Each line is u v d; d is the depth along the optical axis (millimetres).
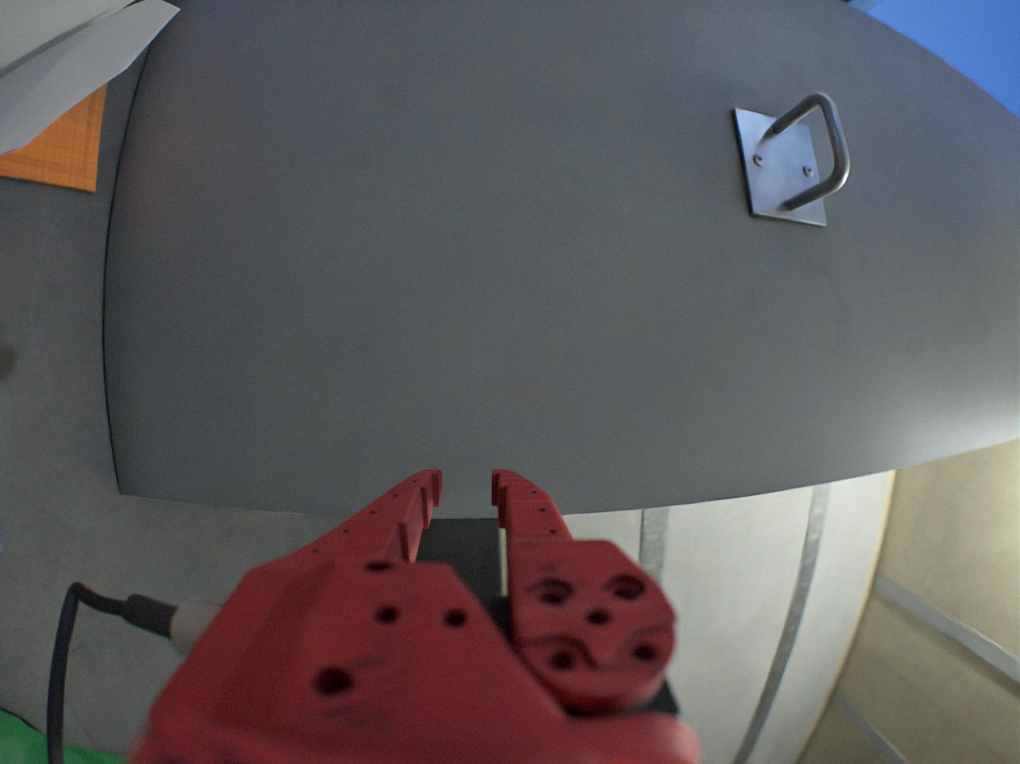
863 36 175
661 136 185
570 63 181
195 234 185
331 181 185
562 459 197
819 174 186
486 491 198
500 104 183
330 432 195
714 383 195
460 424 195
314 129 182
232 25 173
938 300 193
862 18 173
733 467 199
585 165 186
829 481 201
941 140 182
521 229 188
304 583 50
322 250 188
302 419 194
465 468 197
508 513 94
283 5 173
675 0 176
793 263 190
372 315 191
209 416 194
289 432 195
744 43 179
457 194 187
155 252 186
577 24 178
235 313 190
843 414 198
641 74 181
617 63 181
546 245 189
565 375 194
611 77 182
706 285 191
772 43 178
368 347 192
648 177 187
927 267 191
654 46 180
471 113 183
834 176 142
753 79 181
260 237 187
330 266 189
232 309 189
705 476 199
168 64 174
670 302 192
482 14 177
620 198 187
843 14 174
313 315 190
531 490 104
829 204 188
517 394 194
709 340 193
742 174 186
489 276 190
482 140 184
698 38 179
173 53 173
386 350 192
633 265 190
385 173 185
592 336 193
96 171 161
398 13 176
